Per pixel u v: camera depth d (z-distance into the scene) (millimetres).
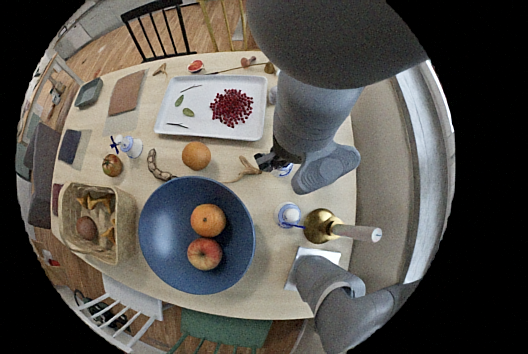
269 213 441
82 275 1155
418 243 215
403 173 375
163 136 529
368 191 592
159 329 975
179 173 494
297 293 377
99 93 636
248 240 373
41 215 770
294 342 838
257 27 65
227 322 604
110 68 1759
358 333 73
